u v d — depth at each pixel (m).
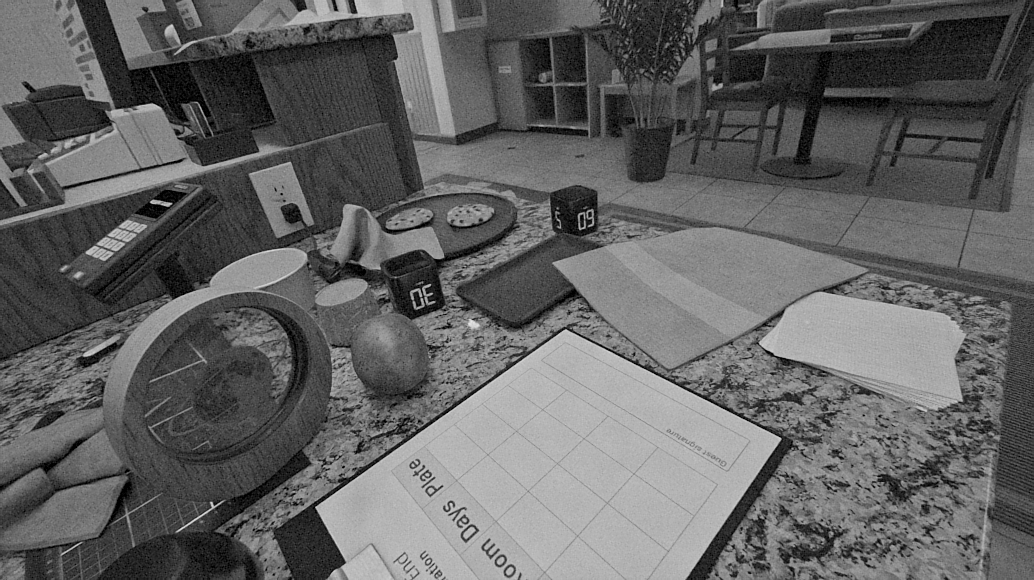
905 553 0.264
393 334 0.404
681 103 3.935
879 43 2.086
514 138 4.584
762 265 0.541
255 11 0.943
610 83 3.923
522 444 0.358
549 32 4.008
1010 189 2.267
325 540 0.311
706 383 0.396
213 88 0.987
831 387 0.375
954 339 0.397
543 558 0.282
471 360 0.463
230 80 1.005
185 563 0.255
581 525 0.296
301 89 0.759
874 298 0.469
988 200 2.203
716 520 0.289
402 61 4.646
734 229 2.272
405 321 0.425
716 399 0.379
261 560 0.308
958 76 3.424
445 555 0.291
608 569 0.272
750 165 3.042
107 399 0.276
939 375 0.362
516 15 4.703
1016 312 1.511
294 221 0.761
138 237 0.508
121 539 0.333
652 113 2.856
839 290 0.488
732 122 4.057
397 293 0.522
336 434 0.398
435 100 4.561
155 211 0.538
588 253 0.578
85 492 0.356
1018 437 1.129
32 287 0.581
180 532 0.278
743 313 0.465
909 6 3.156
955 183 2.410
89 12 0.824
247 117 1.048
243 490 0.344
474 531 0.302
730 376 0.400
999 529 0.954
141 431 0.278
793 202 2.459
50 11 1.348
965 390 0.357
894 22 3.258
